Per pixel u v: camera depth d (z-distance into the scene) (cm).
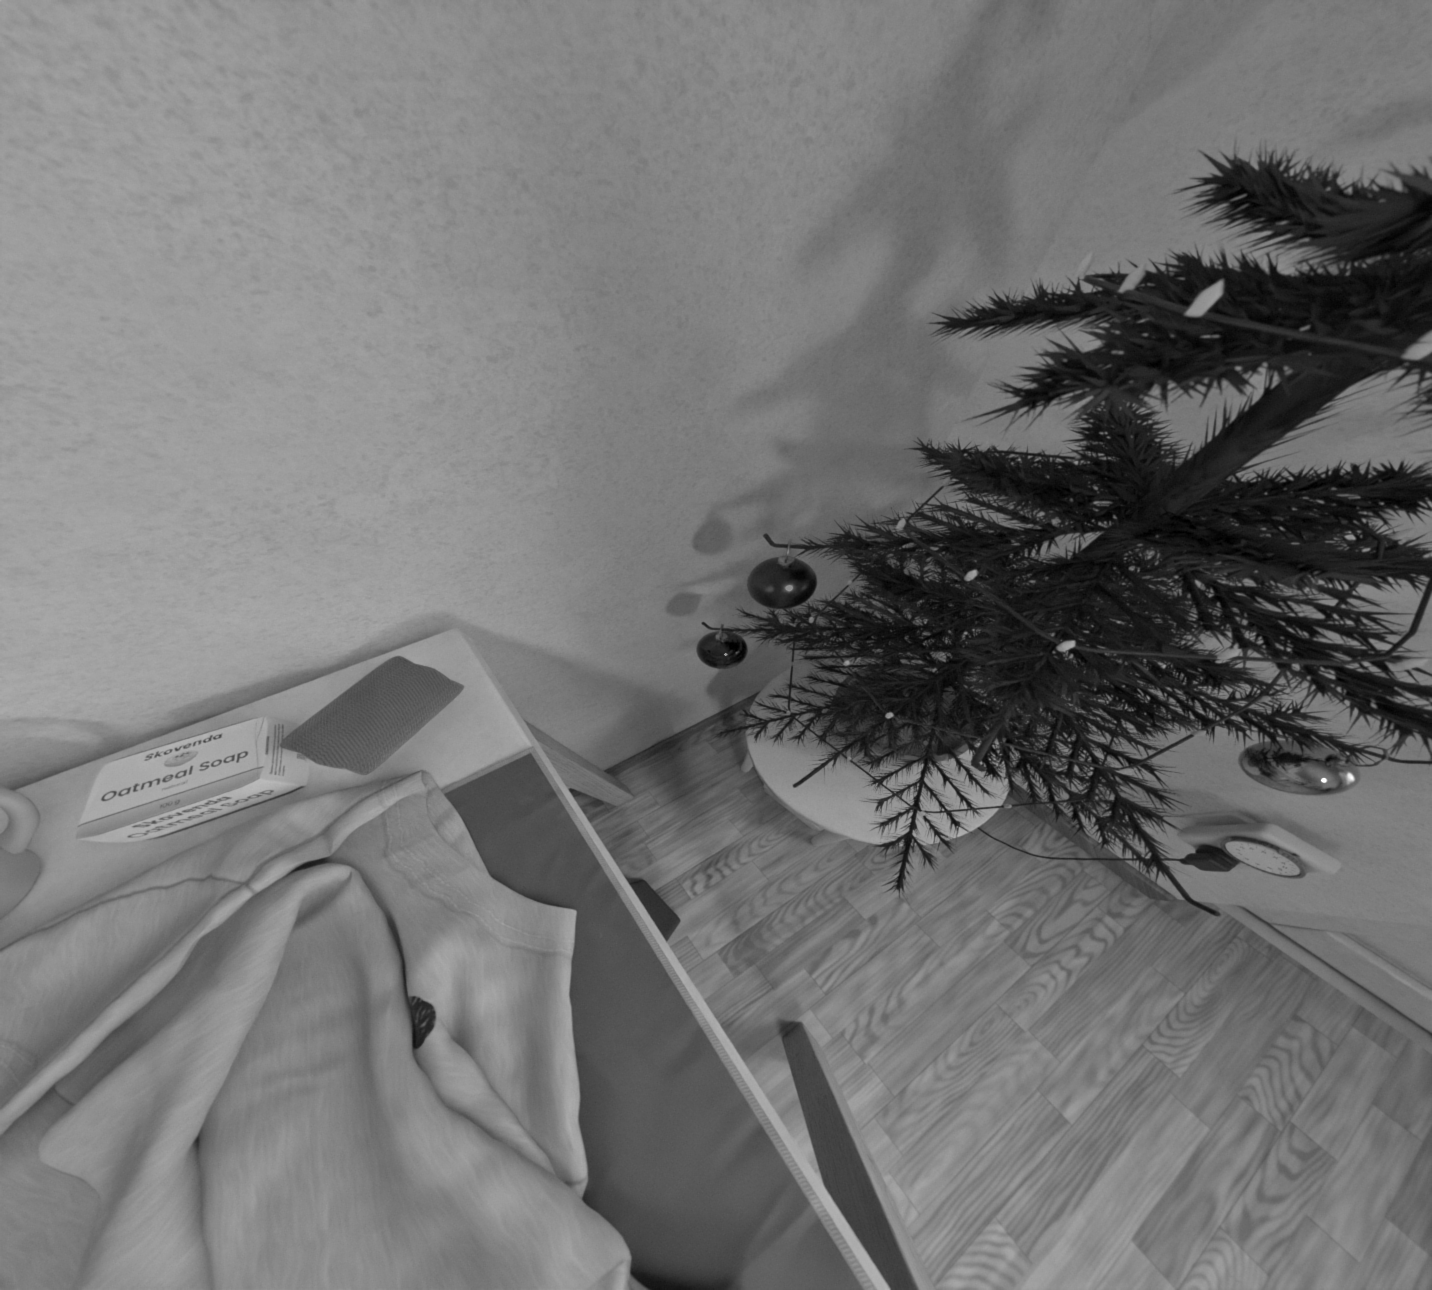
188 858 22.1
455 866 22.4
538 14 15.5
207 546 23.5
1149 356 12.0
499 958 19.7
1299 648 17.1
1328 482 19.1
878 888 80.4
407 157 16.6
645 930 20.6
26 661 23.6
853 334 33.8
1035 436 46.5
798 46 19.5
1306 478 19.5
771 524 49.5
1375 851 46.7
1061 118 28.3
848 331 33.4
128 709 28.7
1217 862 54.1
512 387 24.8
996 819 87.5
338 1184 15.2
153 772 24.2
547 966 19.3
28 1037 18.7
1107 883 79.2
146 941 20.2
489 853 23.3
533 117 17.3
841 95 21.7
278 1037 17.8
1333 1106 60.2
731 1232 14.7
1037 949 73.3
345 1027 18.3
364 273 18.4
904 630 32.2
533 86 16.7
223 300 17.1
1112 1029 66.3
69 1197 15.6
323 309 18.7
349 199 16.7
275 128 14.7
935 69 22.7
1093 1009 67.9
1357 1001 67.1
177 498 21.3
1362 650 17.0
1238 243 29.8
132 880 21.6
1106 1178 57.0
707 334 28.0
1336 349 10.0
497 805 25.0
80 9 11.9
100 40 12.3
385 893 21.4
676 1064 17.5
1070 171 31.9
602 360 26.1
